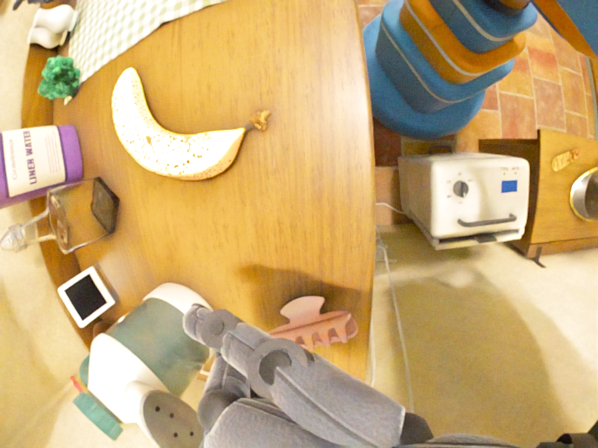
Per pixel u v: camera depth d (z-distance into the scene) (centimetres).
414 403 25.8
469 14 25.1
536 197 49.4
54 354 22.3
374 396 5.4
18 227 11.3
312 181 18.3
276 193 19.2
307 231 19.5
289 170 18.4
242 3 14.9
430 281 57.3
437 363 32.0
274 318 23.0
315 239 19.6
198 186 20.5
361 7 79.3
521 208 47.5
